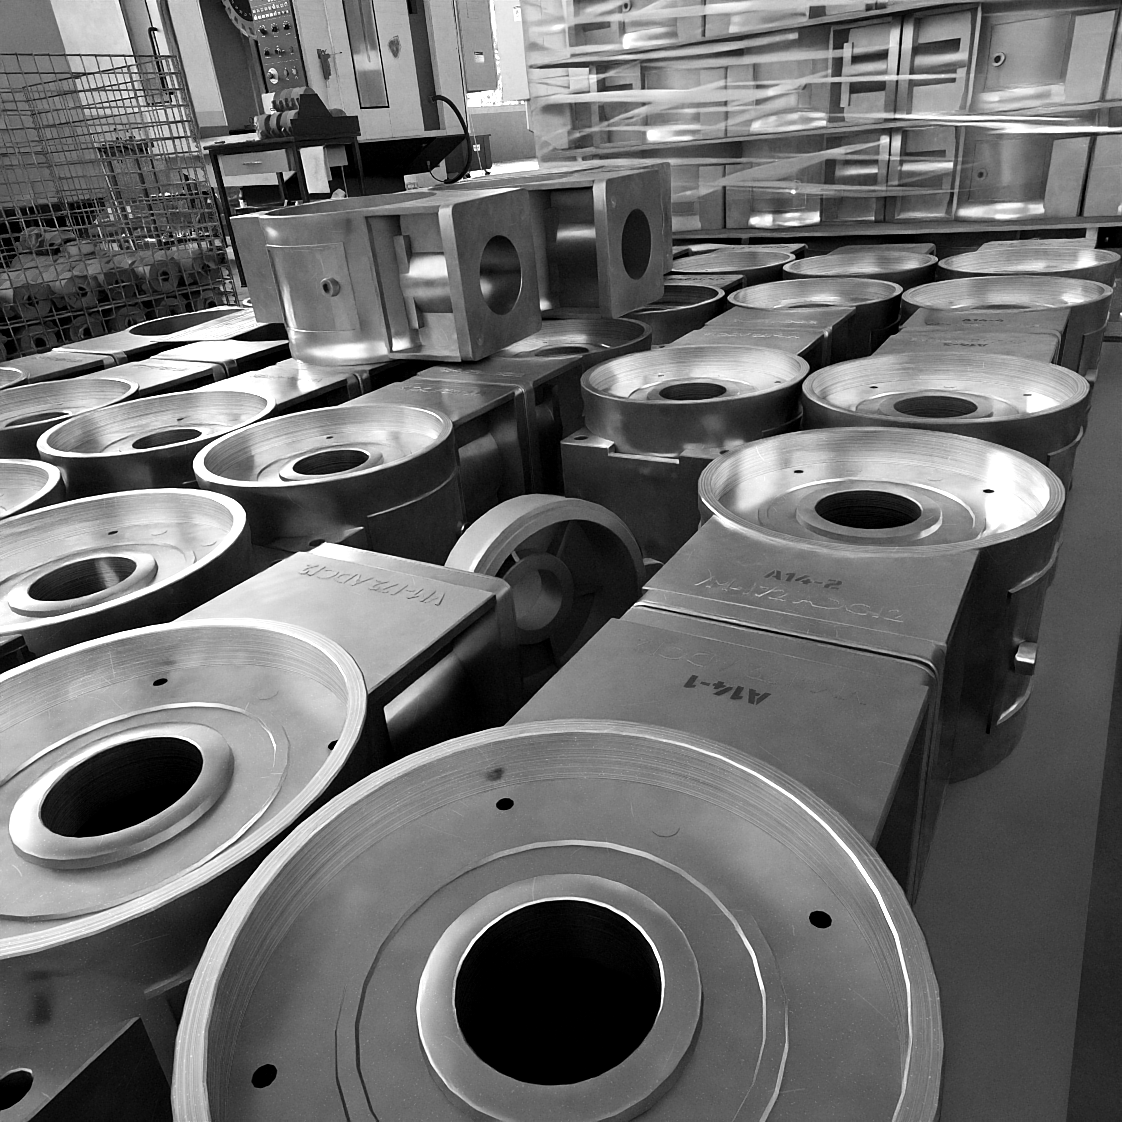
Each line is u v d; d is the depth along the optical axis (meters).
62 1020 0.237
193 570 0.424
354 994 0.225
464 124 6.494
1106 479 0.742
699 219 1.466
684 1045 0.202
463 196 0.767
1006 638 0.403
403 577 0.401
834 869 0.238
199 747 0.322
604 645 0.333
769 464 0.524
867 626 0.329
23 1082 0.235
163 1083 0.255
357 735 0.292
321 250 0.766
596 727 0.285
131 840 0.281
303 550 0.519
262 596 0.397
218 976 0.212
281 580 0.410
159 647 0.375
